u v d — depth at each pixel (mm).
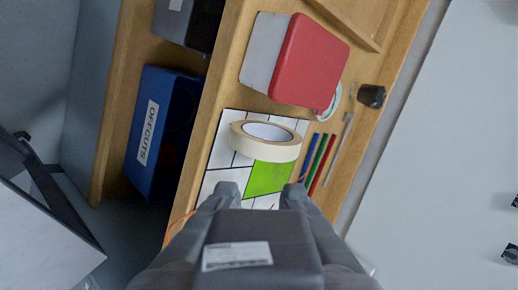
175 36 780
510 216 635
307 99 440
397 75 778
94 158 916
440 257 718
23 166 855
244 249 74
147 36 872
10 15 864
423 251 741
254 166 540
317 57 414
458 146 693
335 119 724
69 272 561
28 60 936
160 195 937
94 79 910
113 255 771
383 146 819
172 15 790
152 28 857
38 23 918
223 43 404
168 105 794
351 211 879
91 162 930
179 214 472
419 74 743
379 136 825
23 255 485
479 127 667
